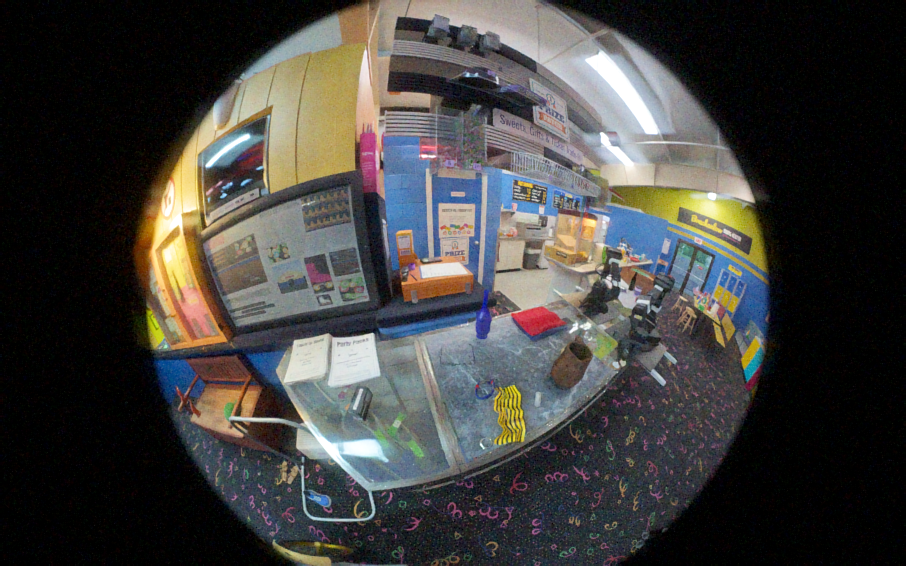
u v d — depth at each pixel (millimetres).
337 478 669
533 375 617
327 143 433
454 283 1004
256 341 585
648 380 1242
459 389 578
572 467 770
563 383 514
